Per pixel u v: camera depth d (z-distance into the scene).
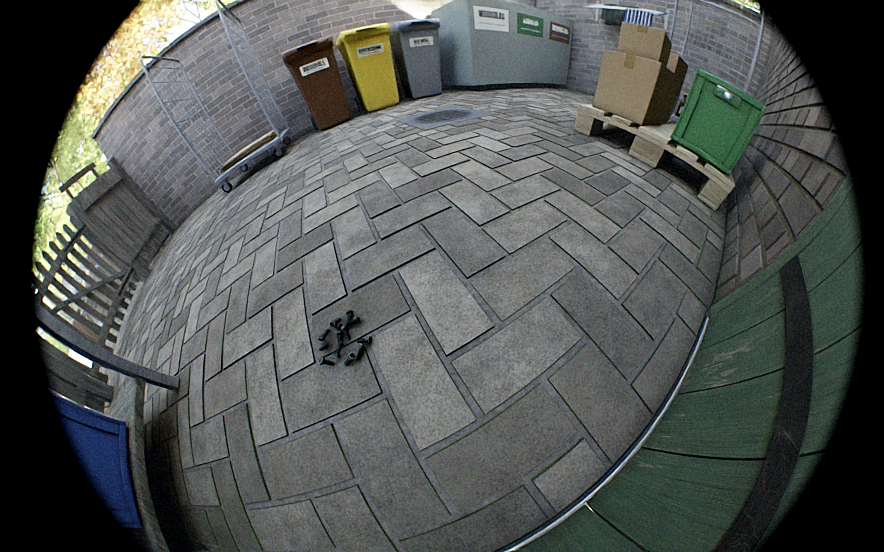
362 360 0.293
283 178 0.883
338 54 1.271
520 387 0.248
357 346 0.307
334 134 1.299
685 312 0.253
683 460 0.083
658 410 0.183
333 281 0.391
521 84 2.306
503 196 0.487
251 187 0.995
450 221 0.450
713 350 0.161
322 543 0.119
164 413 0.195
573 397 0.228
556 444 0.197
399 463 0.205
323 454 0.209
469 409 0.241
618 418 0.196
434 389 0.260
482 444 0.212
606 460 0.169
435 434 0.225
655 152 0.523
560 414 0.218
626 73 0.429
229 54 0.609
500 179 0.538
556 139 0.715
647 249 0.347
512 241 0.398
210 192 1.429
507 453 0.201
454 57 1.547
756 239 0.156
